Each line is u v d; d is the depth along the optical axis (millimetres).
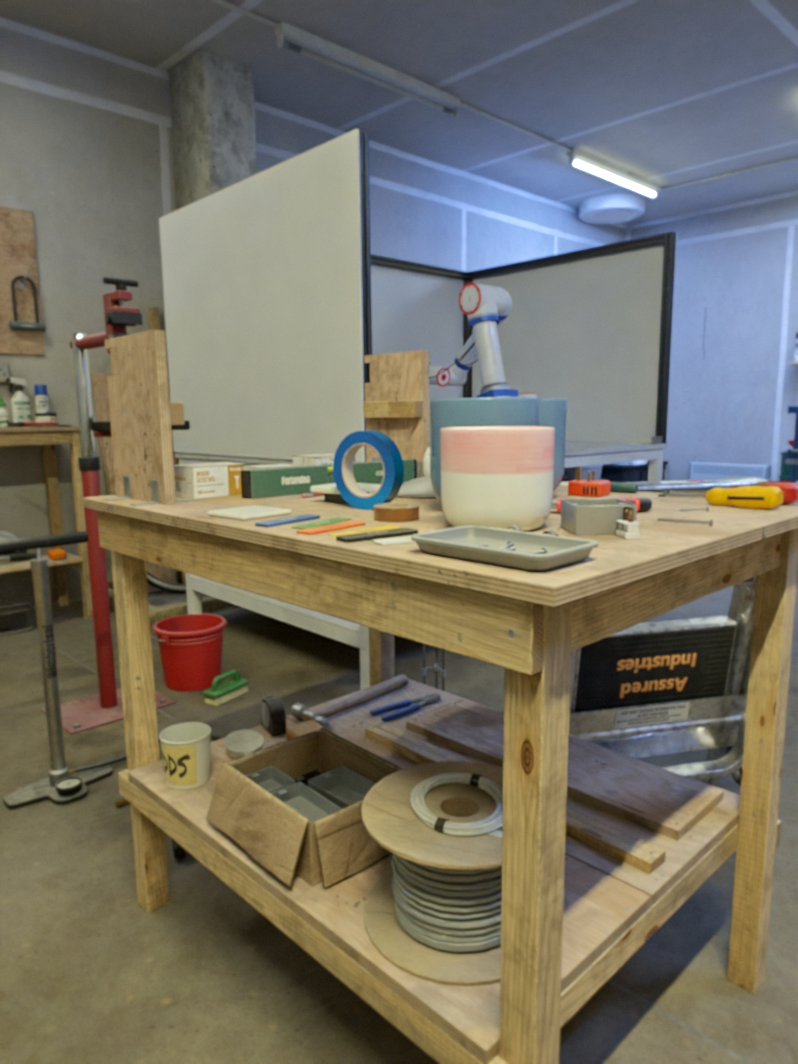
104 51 3632
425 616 737
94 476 2281
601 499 923
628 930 952
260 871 1051
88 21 3358
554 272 3910
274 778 1230
